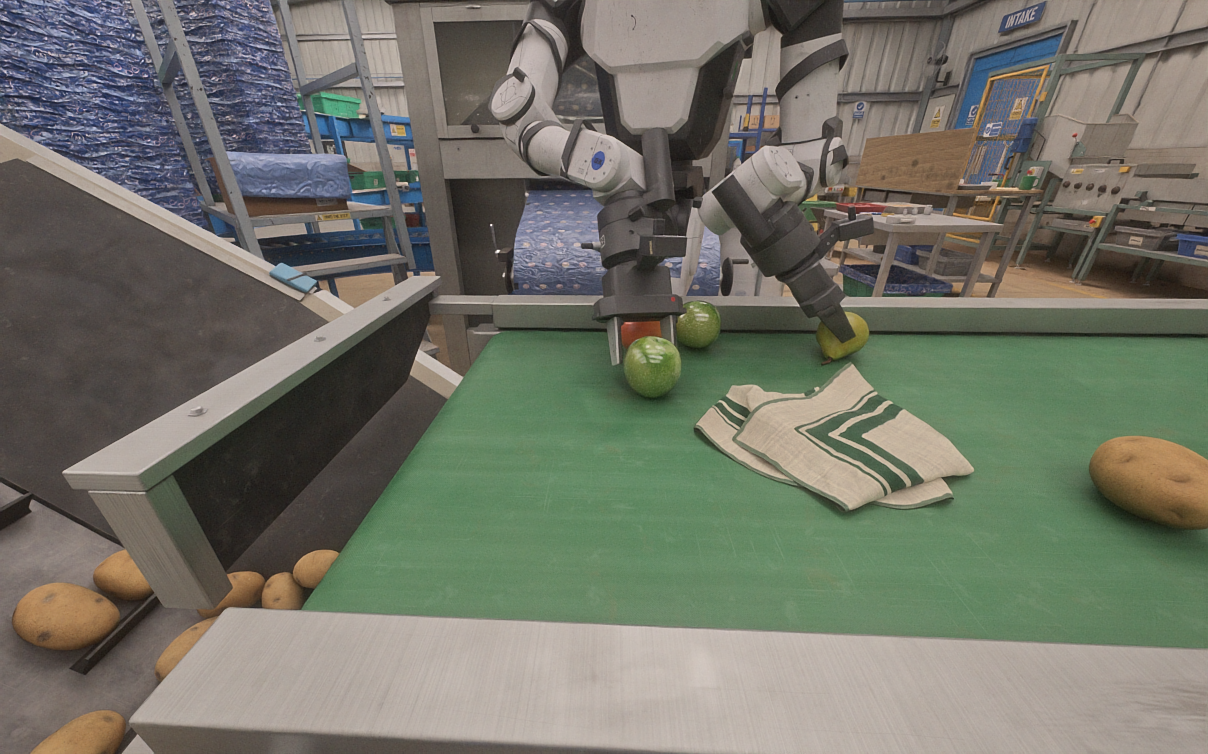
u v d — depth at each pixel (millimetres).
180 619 709
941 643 223
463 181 2158
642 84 734
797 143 770
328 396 512
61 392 731
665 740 186
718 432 478
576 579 316
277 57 2610
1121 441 376
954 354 679
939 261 3707
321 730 191
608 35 712
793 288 622
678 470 428
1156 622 284
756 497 393
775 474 419
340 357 534
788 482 407
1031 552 335
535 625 233
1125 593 303
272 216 1985
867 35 7518
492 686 206
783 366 644
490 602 300
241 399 388
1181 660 214
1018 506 380
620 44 711
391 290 722
